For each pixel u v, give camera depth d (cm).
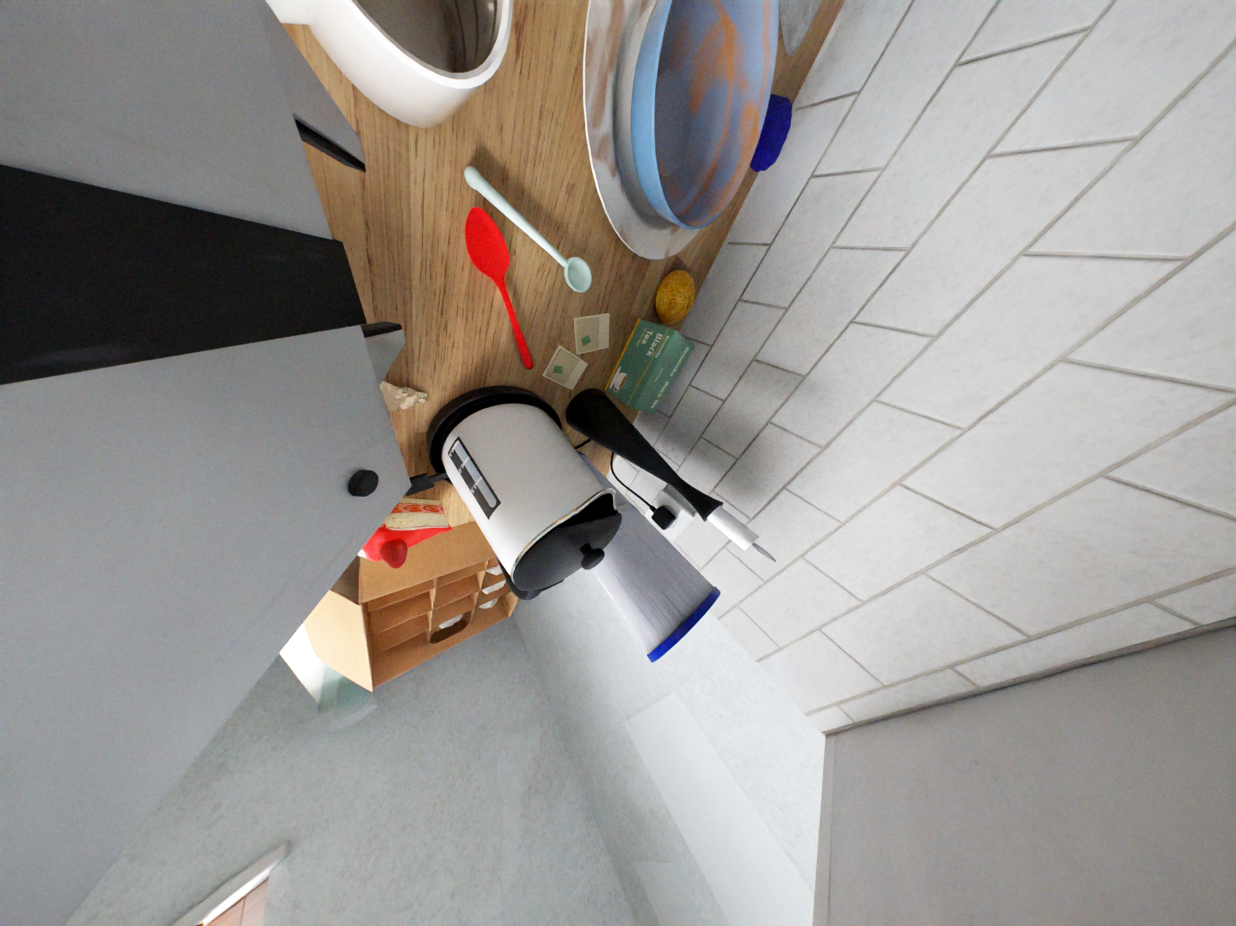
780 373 33.4
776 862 39.1
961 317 22.8
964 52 21.8
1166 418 17.2
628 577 29.6
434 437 26.9
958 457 23.5
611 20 16.9
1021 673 21.9
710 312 39.6
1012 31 20.1
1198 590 16.8
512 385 30.9
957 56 22.0
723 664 43.2
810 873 35.8
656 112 21.8
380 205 16.9
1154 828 13.3
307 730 74.4
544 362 31.5
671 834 55.1
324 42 12.0
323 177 15.0
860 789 24.8
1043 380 20.2
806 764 35.2
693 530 44.7
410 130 15.8
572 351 33.0
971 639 23.7
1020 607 21.7
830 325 29.4
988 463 22.3
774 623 36.1
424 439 28.5
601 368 38.0
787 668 35.3
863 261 27.1
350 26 9.5
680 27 18.8
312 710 77.6
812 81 29.0
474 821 71.4
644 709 58.6
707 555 43.0
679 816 52.8
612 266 29.1
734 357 37.5
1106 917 12.5
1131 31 17.1
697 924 51.3
